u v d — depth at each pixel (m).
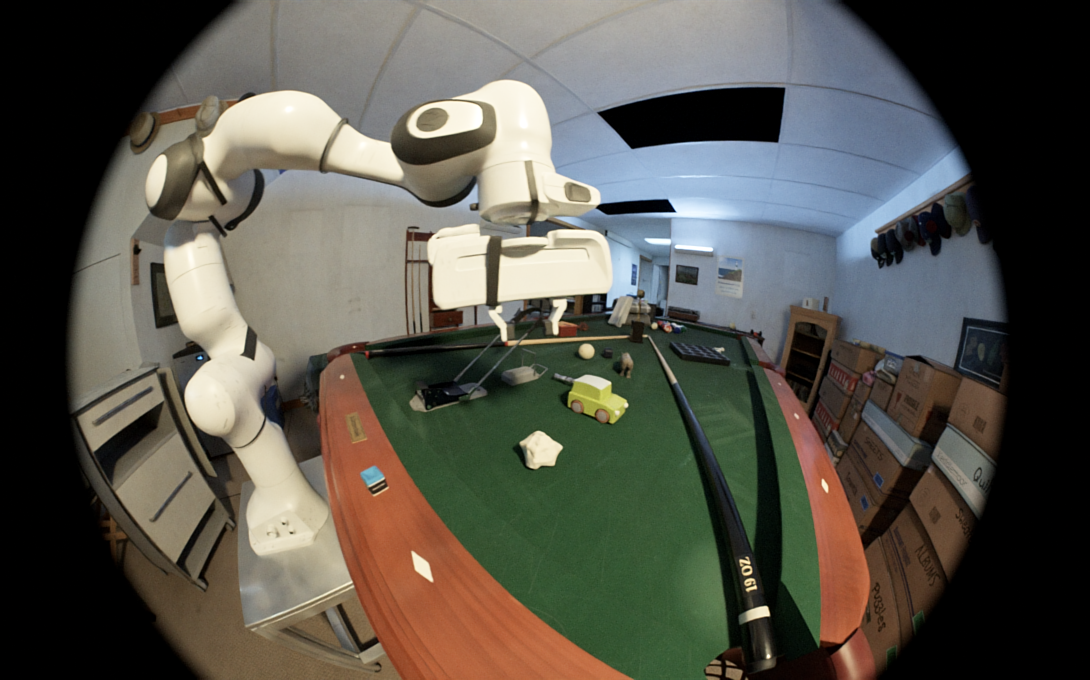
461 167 0.200
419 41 0.394
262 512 0.202
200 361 0.564
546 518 0.250
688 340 1.368
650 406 0.536
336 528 0.162
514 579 0.142
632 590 0.151
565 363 0.829
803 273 1.870
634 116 1.022
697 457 0.344
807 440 0.269
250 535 0.180
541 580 0.142
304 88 0.373
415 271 2.252
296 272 1.364
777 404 0.422
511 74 0.731
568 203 0.219
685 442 0.390
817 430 1.178
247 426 0.186
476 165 0.200
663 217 3.123
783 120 0.494
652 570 0.169
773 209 1.612
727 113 0.689
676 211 2.727
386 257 1.980
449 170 0.193
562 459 0.362
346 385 0.460
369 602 0.101
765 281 2.309
